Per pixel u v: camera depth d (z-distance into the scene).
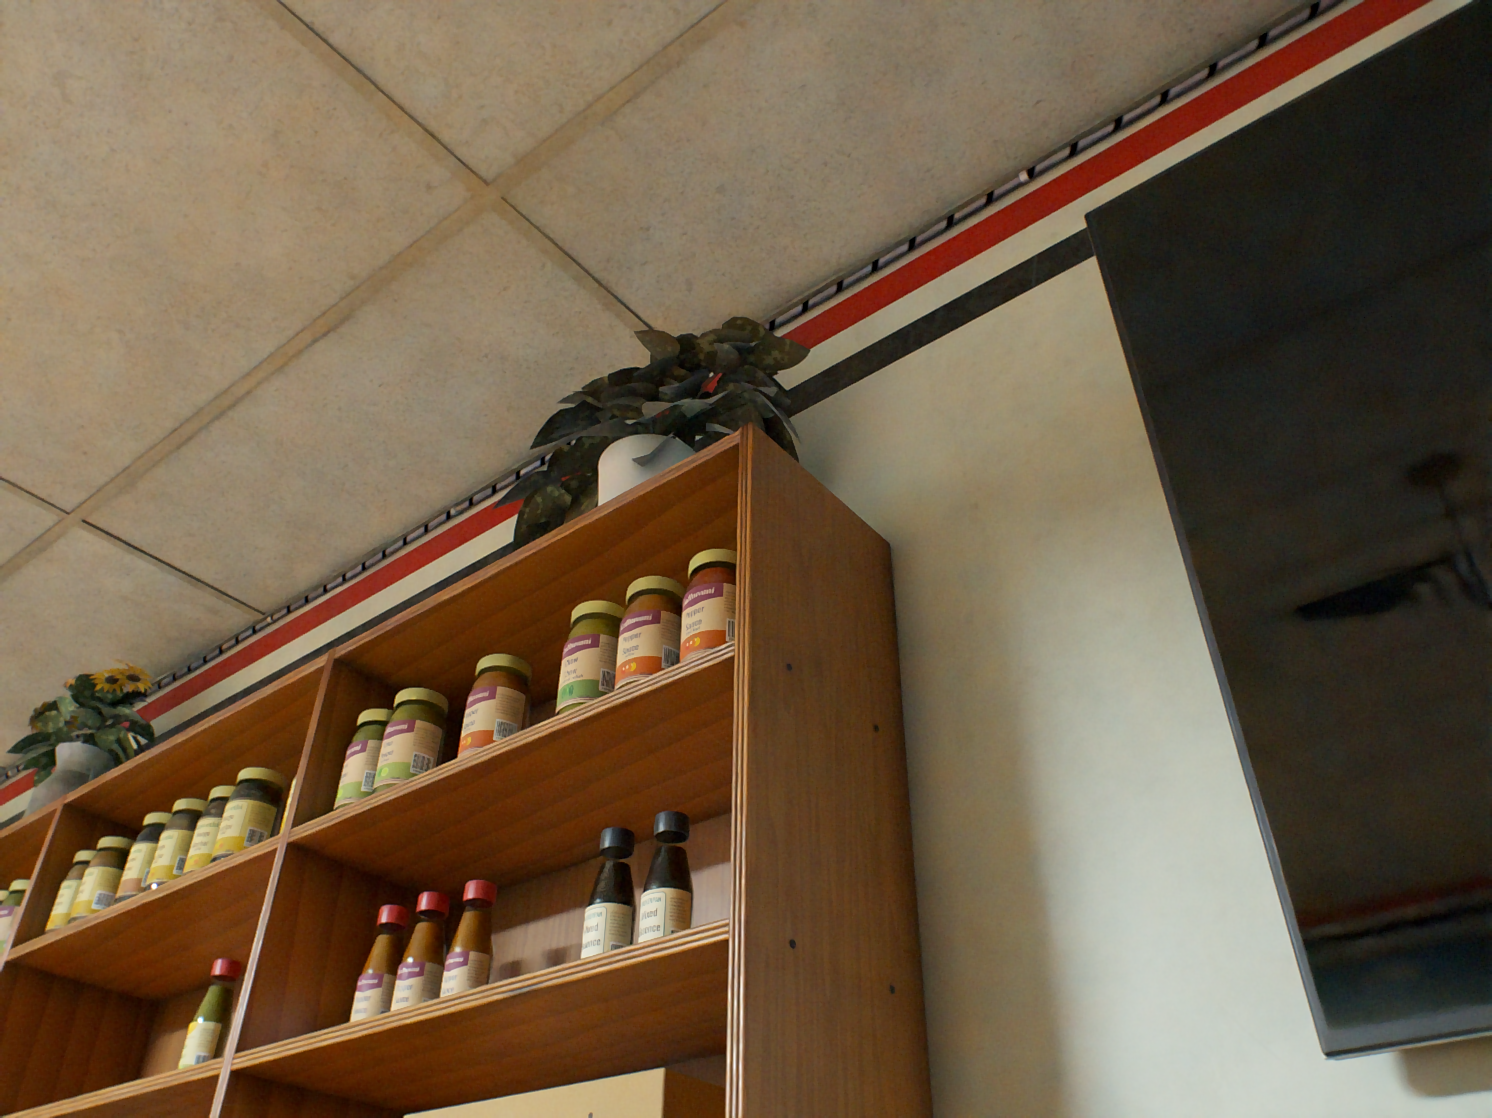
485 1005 1.160
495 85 1.598
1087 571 1.302
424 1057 1.316
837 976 1.072
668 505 1.428
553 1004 1.154
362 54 1.564
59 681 2.857
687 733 1.297
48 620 2.647
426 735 1.546
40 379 2.047
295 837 1.536
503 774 1.380
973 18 1.516
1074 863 1.147
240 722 1.866
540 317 1.925
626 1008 1.161
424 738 1.542
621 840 1.309
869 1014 1.089
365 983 1.447
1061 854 1.160
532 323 1.935
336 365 2.015
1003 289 1.614
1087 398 1.423
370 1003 1.430
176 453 2.198
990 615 1.358
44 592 2.560
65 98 1.619
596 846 1.539
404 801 1.441
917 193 1.728
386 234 1.795
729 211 1.757
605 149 1.675
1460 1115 0.859
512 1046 1.275
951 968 1.175
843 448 1.666
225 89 1.606
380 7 1.513
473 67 1.578
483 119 1.640
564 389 2.054
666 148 1.673
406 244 1.810
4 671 2.823
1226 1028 0.988
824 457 1.683
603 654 1.370
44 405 2.098
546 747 1.326
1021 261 1.618
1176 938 1.050
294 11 1.518
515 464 2.211
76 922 1.836
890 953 1.156
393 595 2.313
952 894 1.215
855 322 1.790
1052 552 1.345
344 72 1.580
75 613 2.623
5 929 2.087
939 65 1.568
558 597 1.583
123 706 2.536
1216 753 1.109
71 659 2.776
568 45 1.552
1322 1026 0.876
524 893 1.625
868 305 1.790
